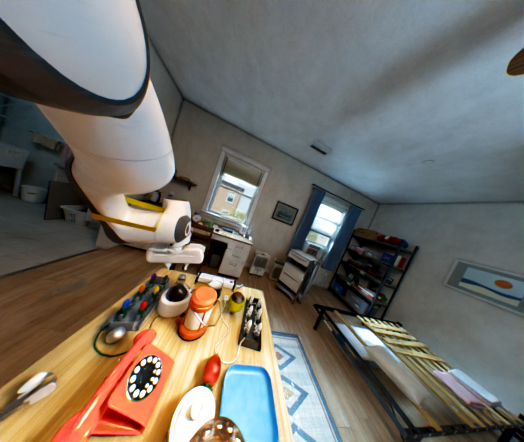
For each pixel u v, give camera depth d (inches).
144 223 12.11
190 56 53.05
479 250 66.44
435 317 72.05
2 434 8.87
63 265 49.68
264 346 21.64
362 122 52.56
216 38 43.53
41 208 79.21
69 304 38.75
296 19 32.97
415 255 88.32
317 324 67.07
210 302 18.77
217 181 95.50
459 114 38.84
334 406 39.11
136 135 5.61
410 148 55.66
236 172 95.00
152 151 6.47
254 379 16.87
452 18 25.38
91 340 14.76
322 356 53.92
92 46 2.11
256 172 97.63
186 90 73.29
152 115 5.78
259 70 48.20
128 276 55.88
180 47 51.04
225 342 19.94
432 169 61.91
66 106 2.47
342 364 53.85
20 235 55.30
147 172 6.94
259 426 13.32
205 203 92.96
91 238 70.20
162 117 6.48
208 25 40.96
